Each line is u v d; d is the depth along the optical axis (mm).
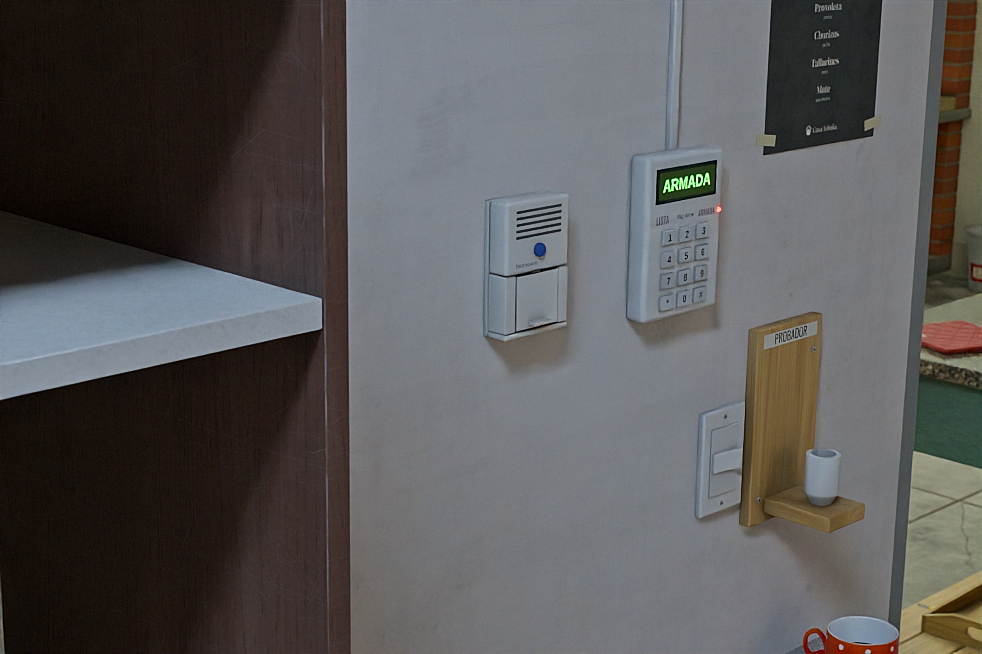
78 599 1279
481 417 1732
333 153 1012
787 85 1976
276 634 1116
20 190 1241
